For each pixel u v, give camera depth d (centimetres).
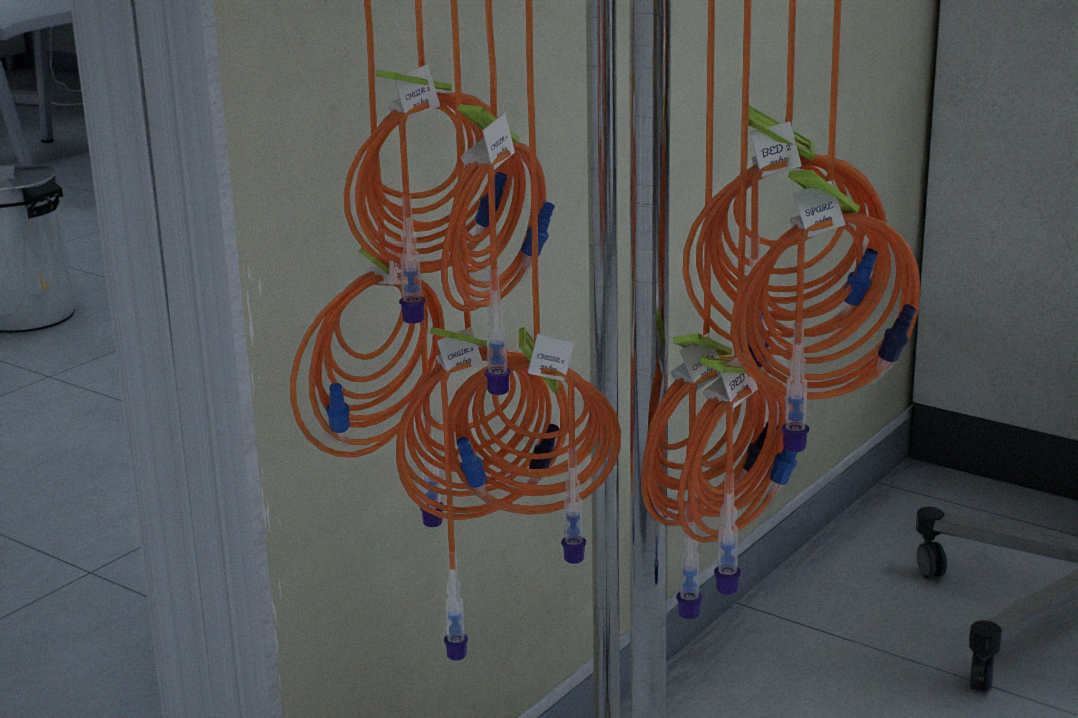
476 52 151.9
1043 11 226.5
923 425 259.2
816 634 213.1
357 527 152.0
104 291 349.5
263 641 143.9
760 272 96.0
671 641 207.8
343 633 153.6
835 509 242.9
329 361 105.5
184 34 124.9
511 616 177.1
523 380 110.9
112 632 217.5
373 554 154.8
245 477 137.9
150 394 142.3
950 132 240.5
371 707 159.6
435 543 162.7
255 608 143.1
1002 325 245.3
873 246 99.5
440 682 168.5
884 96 228.9
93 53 132.2
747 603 220.9
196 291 134.0
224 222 129.5
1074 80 227.0
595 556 146.8
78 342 320.8
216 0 124.6
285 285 137.3
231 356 133.9
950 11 234.6
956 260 246.5
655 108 96.4
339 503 149.1
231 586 144.2
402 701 163.7
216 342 134.5
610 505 144.4
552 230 168.2
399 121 100.4
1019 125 233.8
